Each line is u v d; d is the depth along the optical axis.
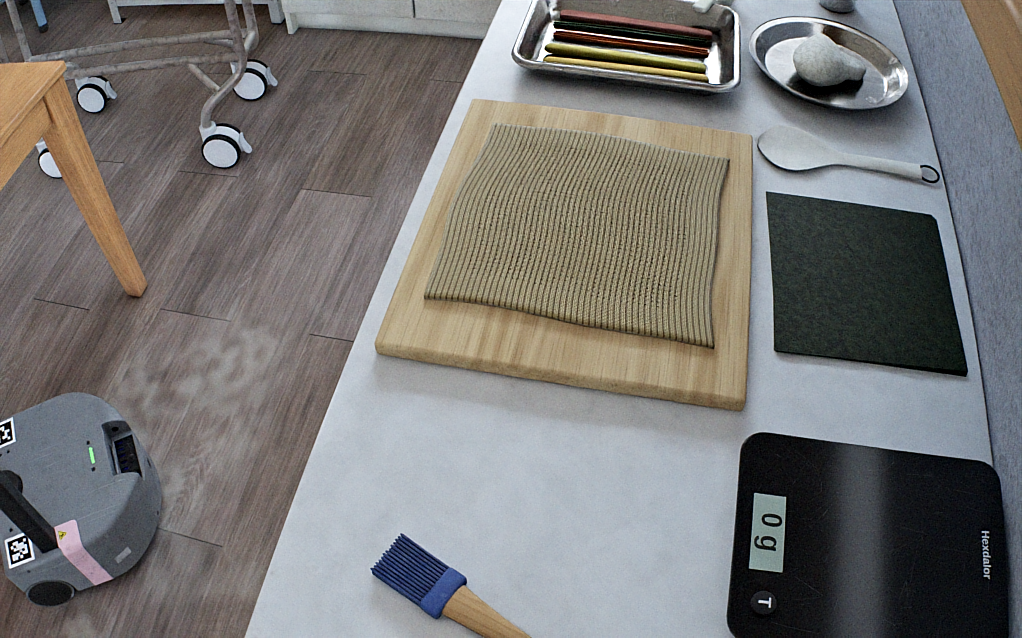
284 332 1.727
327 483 0.614
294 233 1.912
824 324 0.707
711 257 0.732
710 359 0.668
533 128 0.844
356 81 2.296
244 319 1.749
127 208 1.978
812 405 0.659
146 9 2.647
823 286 0.735
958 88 0.817
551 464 0.626
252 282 1.816
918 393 0.665
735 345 0.677
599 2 1.021
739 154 0.830
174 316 1.753
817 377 0.676
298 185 2.017
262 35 2.477
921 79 0.958
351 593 0.559
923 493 0.585
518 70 0.947
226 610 1.339
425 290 0.706
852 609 0.530
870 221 0.790
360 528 0.591
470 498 0.608
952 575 0.541
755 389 0.669
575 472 0.622
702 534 0.589
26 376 1.642
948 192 0.833
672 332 0.679
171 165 2.080
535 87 0.926
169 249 1.883
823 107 0.914
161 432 1.565
